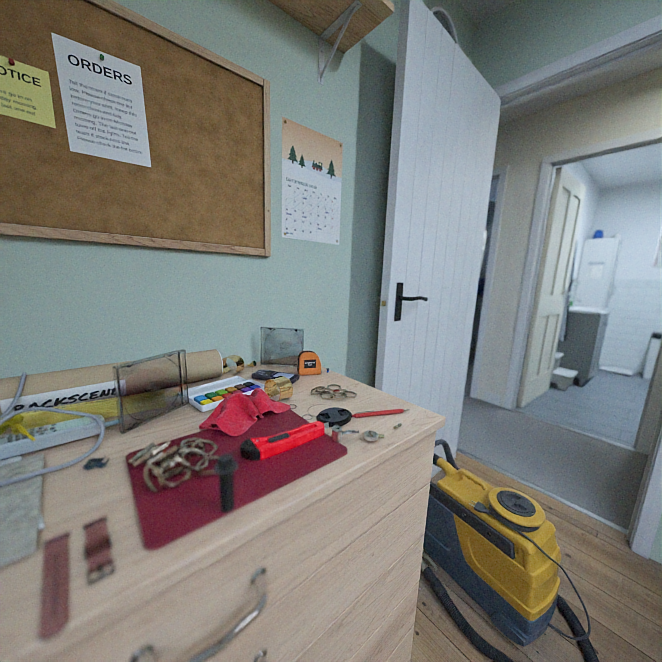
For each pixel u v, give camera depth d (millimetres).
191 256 801
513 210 2370
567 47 1220
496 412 2460
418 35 948
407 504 598
